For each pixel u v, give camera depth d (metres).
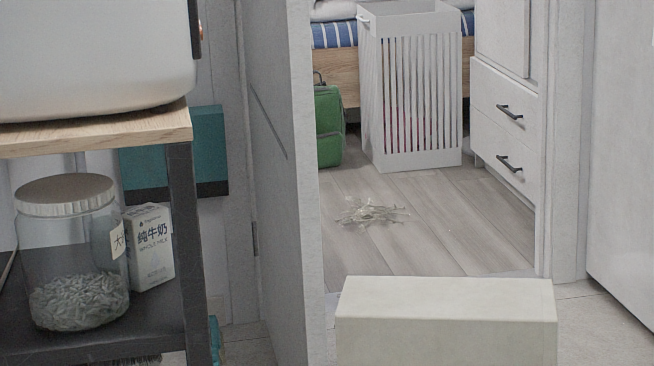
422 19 3.480
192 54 1.221
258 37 2.006
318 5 3.893
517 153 3.149
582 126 2.567
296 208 1.699
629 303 2.410
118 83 1.159
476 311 1.826
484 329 1.805
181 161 1.161
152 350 1.245
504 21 3.199
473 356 1.825
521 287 1.913
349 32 3.826
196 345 1.236
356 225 3.157
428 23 3.488
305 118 1.628
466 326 1.808
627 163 2.344
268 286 2.352
